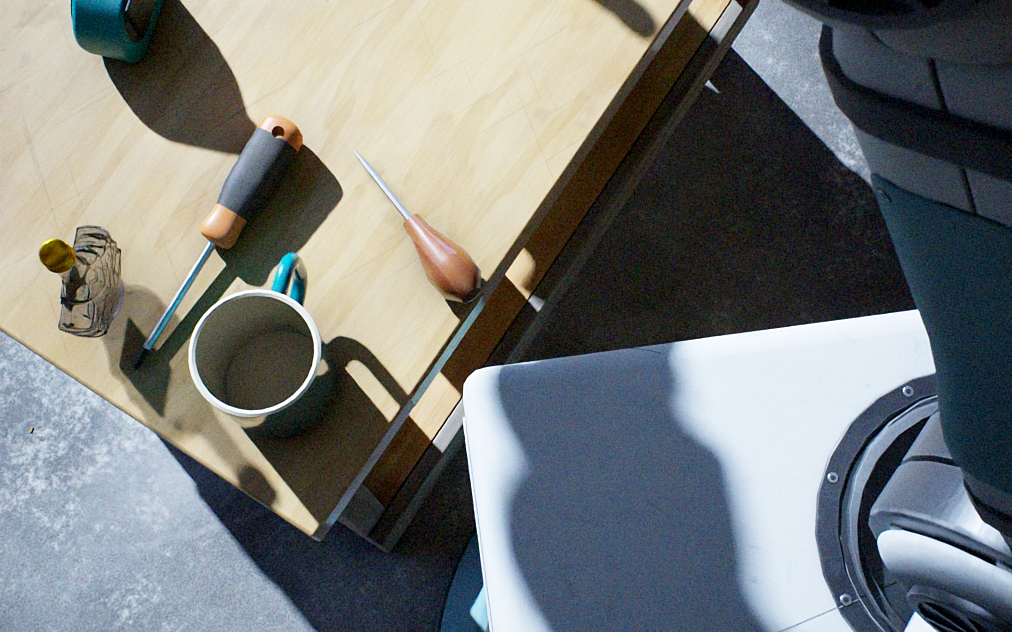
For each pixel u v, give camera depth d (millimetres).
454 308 950
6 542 1767
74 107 991
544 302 1593
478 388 606
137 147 983
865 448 596
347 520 1363
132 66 999
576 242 1611
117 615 1742
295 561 1756
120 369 941
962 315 321
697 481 593
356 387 936
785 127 1902
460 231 964
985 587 439
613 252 1858
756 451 597
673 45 1674
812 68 1924
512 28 1004
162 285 956
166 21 1008
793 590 581
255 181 946
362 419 931
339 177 976
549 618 579
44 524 1772
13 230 968
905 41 217
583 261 1684
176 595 1747
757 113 1907
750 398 603
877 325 612
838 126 1901
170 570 1755
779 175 1884
